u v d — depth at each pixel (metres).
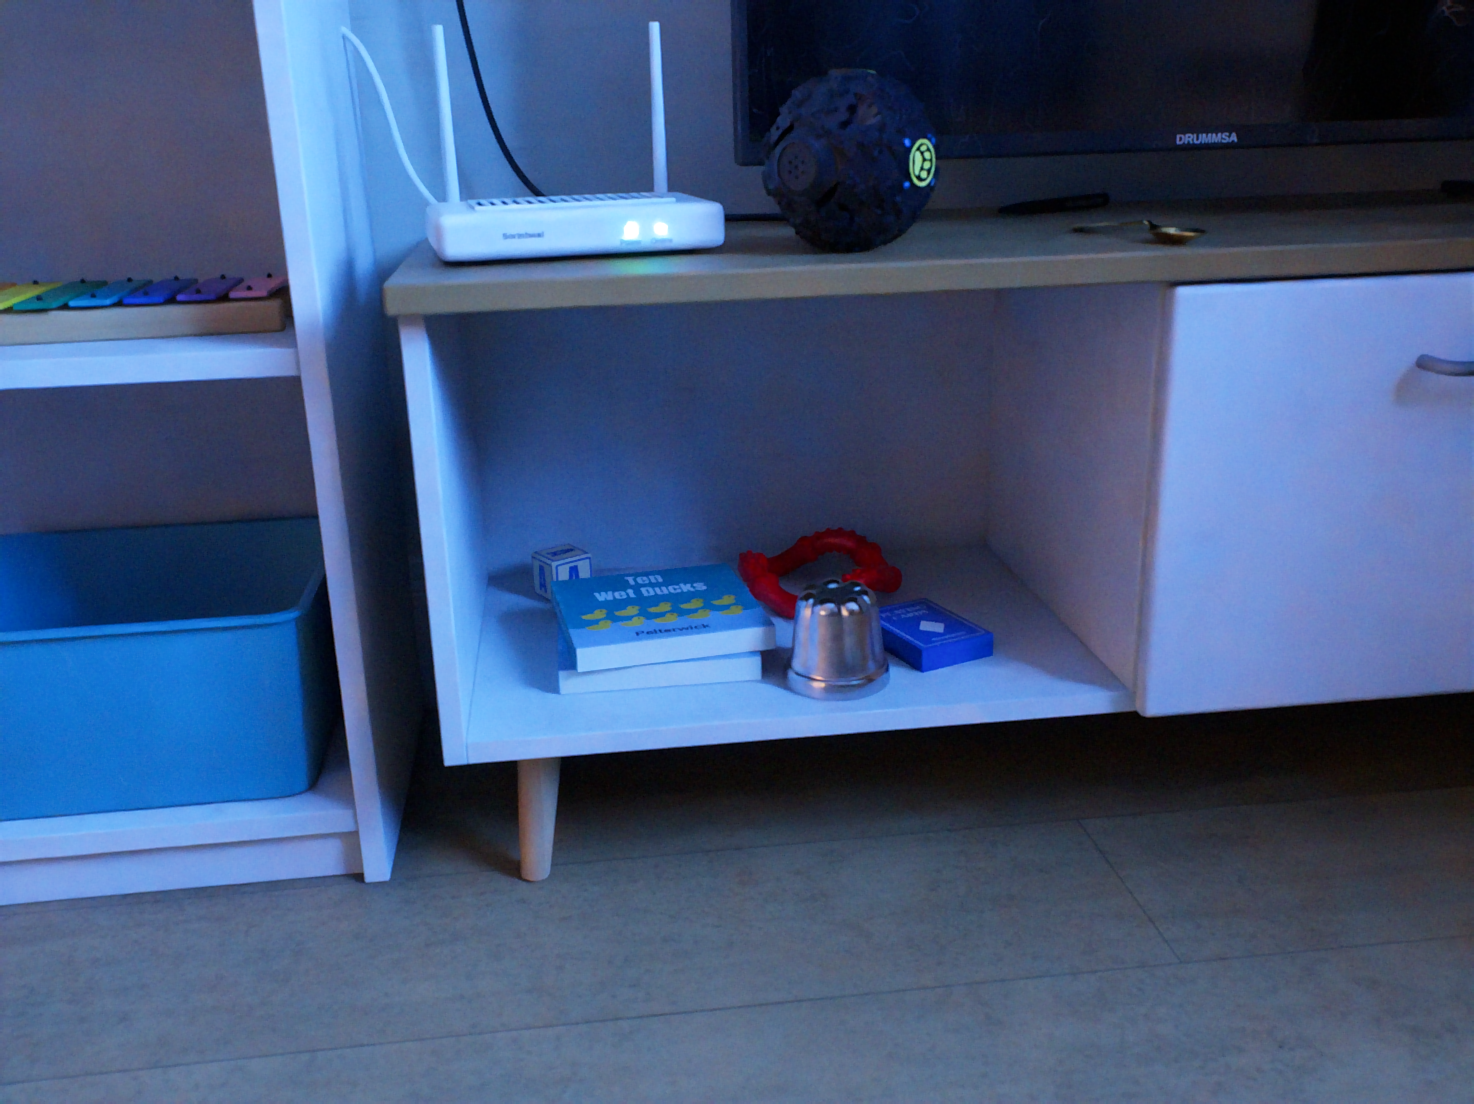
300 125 0.862
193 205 1.133
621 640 0.998
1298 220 1.023
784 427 1.252
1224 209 1.126
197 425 1.188
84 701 0.975
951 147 1.024
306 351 0.897
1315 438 0.921
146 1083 0.820
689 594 1.086
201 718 0.991
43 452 1.179
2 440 1.172
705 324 1.214
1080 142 1.035
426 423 0.863
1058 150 1.035
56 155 1.109
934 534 1.303
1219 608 0.952
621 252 0.904
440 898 1.000
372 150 1.167
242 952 0.944
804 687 0.990
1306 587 0.955
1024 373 1.169
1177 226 1.007
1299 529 0.941
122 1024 0.874
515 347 1.200
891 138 0.853
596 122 1.182
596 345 1.208
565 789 1.152
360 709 0.979
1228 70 1.032
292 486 1.215
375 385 1.117
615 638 1.002
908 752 1.200
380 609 1.065
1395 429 0.926
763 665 1.048
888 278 0.849
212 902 1.004
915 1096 0.792
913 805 1.111
